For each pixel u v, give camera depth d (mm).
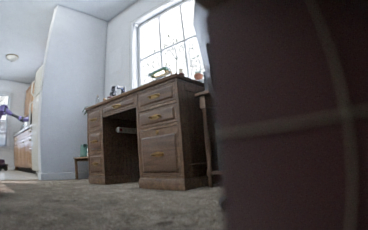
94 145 1993
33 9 2562
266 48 177
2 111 3899
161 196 1152
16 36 3115
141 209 846
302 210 145
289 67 163
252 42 185
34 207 792
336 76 138
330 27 140
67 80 2647
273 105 170
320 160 142
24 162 3832
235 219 179
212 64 209
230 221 182
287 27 165
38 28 3070
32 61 4174
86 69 2888
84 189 1515
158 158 1468
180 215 725
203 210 763
